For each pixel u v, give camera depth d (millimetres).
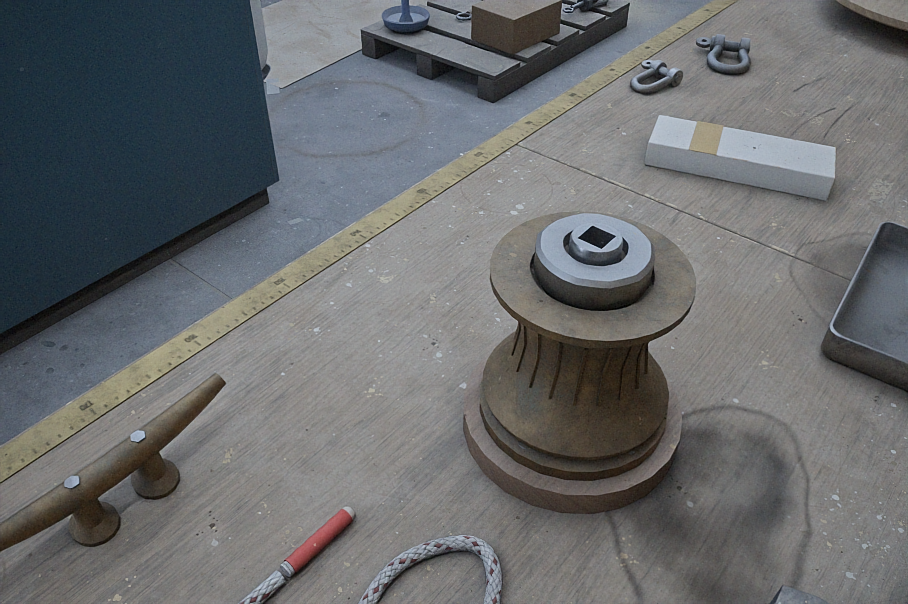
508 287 486
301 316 690
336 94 2989
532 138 932
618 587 496
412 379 634
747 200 834
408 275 735
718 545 519
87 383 1844
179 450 577
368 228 789
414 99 2959
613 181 861
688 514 538
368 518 535
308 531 526
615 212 815
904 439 588
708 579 500
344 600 489
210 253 2229
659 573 504
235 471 563
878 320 684
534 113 978
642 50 1127
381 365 645
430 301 707
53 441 581
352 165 2595
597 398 513
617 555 514
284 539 522
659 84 1020
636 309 471
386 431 593
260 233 2303
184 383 629
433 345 664
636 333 455
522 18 2945
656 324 461
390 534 525
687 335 674
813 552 515
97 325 1998
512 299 477
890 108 1001
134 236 2045
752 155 847
